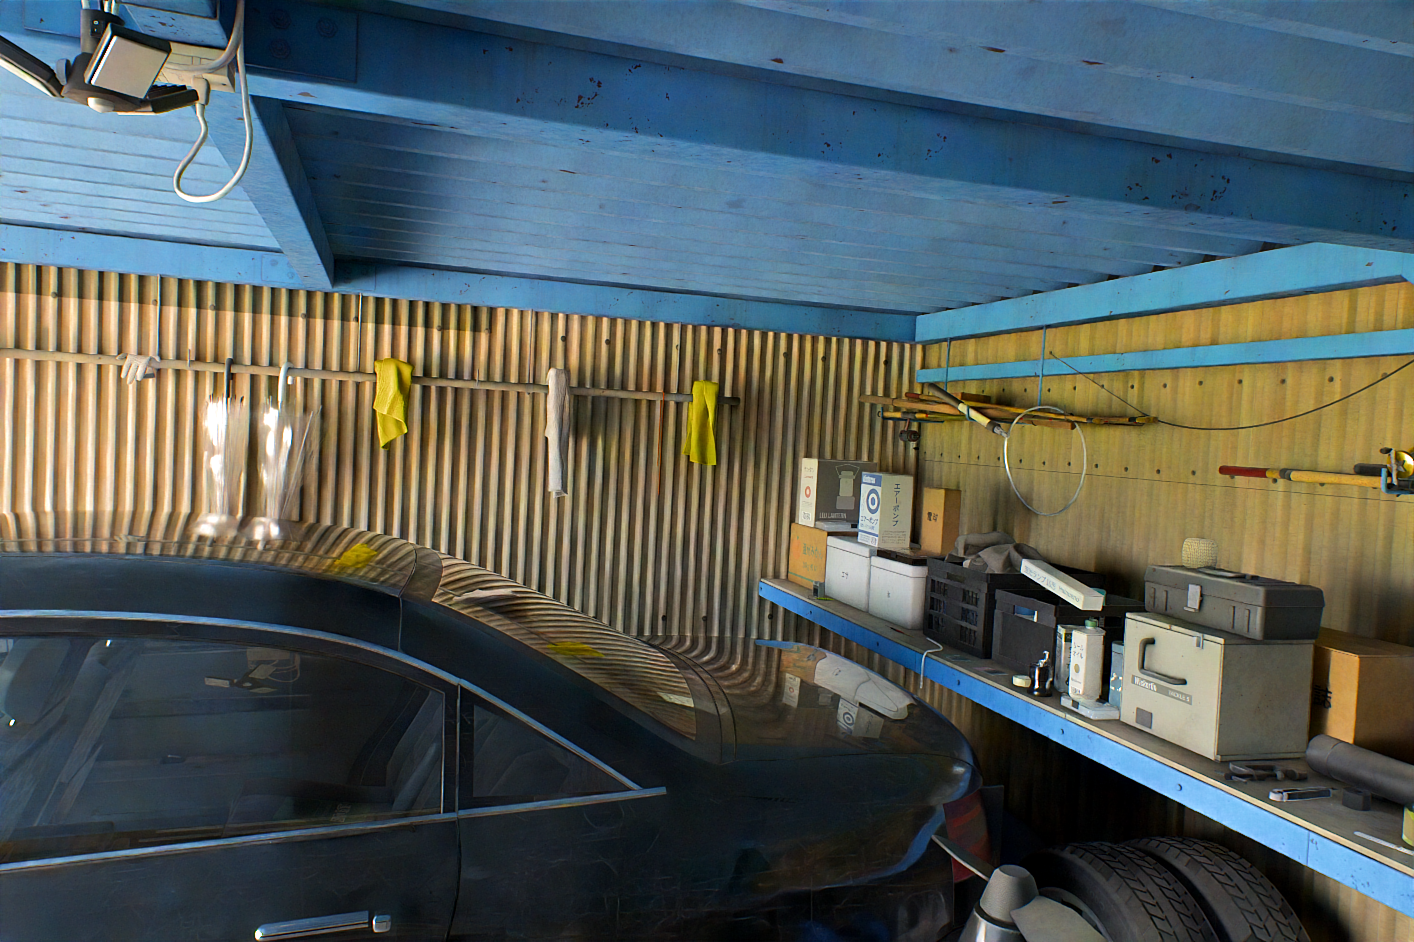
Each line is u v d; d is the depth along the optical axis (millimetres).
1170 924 2473
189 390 3881
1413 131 1939
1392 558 2619
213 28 1271
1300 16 1361
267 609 2066
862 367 4749
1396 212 2082
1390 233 2081
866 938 2210
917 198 2575
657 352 4444
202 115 1360
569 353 4326
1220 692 2211
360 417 4086
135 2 1207
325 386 4039
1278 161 2123
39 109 2184
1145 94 1765
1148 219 2007
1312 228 2026
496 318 4225
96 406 3792
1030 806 3974
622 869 2045
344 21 1458
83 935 1744
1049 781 3876
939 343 4755
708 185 2429
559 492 4184
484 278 4087
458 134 2227
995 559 3207
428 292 4024
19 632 1911
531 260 3753
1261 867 2954
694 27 1528
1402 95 1679
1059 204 1917
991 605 3144
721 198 2643
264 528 2627
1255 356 2955
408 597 2238
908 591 3573
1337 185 2033
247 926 1816
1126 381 3542
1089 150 1856
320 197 2932
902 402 4188
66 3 1357
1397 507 2612
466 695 2100
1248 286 2898
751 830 2165
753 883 2126
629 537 4452
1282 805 1988
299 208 2389
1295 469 2646
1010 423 3778
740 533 4612
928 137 1756
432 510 4174
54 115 2197
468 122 1590
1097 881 2573
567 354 4324
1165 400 3374
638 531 4449
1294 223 2007
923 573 3571
